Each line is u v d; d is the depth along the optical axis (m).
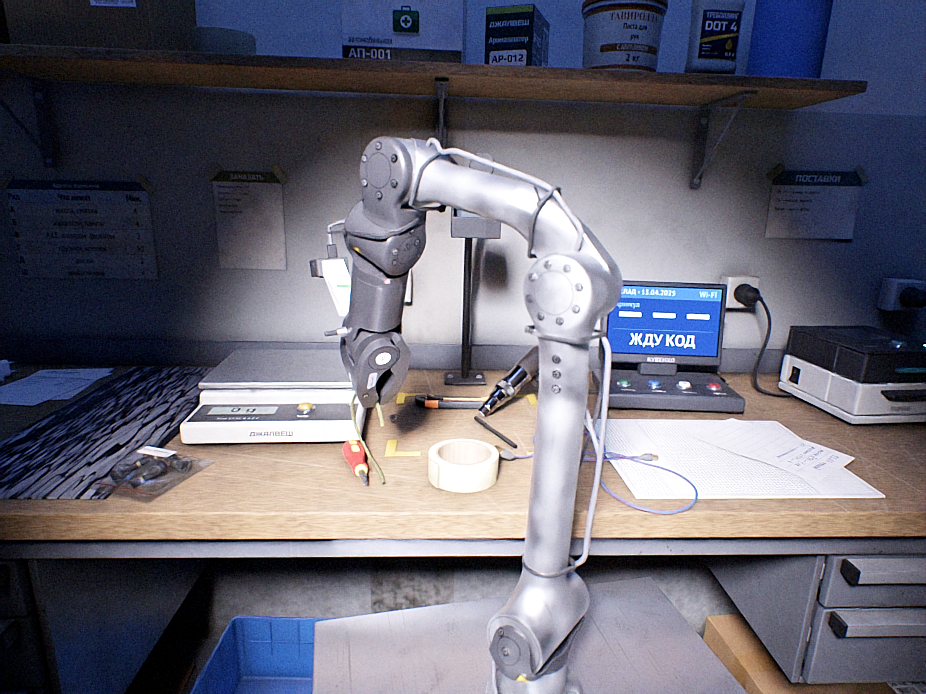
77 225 1.278
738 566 1.097
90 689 0.938
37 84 1.188
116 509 0.746
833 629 0.867
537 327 0.511
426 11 1.012
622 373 1.266
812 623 0.923
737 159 1.316
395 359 0.722
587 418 0.567
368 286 0.650
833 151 1.322
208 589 1.537
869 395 1.083
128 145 1.243
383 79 1.076
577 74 1.028
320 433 0.936
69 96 1.213
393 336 0.710
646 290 1.226
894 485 0.873
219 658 1.287
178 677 1.402
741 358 1.418
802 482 0.867
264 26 1.197
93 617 0.943
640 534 0.786
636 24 1.031
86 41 0.988
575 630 0.628
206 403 1.000
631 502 0.801
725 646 1.300
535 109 1.266
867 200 1.356
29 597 0.814
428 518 0.763
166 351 1.340
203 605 1.549
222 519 0.748
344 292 0.727
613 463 0.911
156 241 1.298
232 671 1.356
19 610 0.804
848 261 1.392
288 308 1.353
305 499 0.784
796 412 1.168
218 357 1.350
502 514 0.767
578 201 1.322
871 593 0.870
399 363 0.730
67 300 1.322
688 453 0.957
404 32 1.019
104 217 1.276
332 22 1.202
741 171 1.324
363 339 0.695
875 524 0.801
